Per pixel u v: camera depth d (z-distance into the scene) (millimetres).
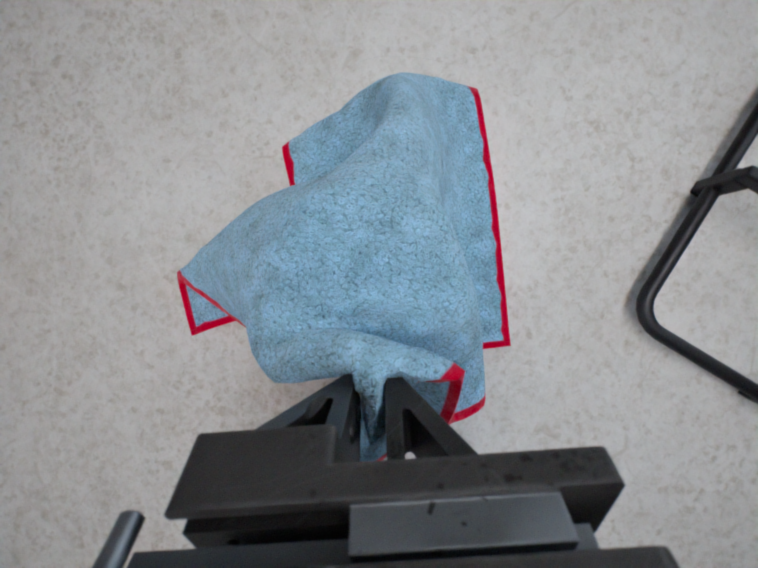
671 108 255
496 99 257
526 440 259
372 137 171
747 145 236
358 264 151
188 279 248
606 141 256
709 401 256
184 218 263
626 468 258
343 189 151
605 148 256
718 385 256
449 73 258
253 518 76
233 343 263
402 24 258
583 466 70
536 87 257
